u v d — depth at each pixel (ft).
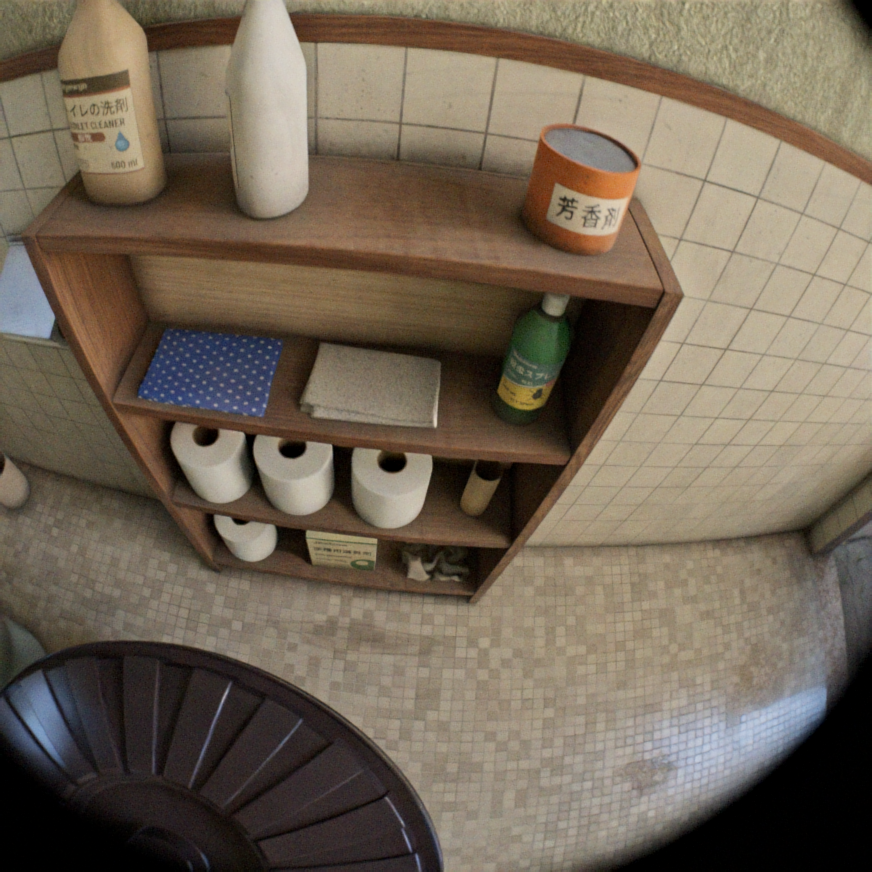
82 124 1.093
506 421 1.857
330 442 1.813
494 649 3.031
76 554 3.175
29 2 1.059
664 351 1.993
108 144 1.137
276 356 1.960
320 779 1.054
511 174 1.506
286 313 1.984
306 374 1.947
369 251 1.199
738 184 1.388
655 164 1.403
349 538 2.773
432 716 2.692
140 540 3.354
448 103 1.357
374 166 1.469
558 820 2.079
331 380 1.887
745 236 1.528
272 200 1.212
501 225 1.305
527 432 1.831
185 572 3.243
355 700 2.749
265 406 1.828
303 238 1.216
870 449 2.520
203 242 1.209
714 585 3.272
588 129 1.236
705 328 1.873
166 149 1.507
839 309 1.680
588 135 1.220
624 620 3.142
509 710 2.717
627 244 1.306
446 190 1.401
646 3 1.047
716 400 2.203
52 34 1.168
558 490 1.949
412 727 2.634
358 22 1.185
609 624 3.129
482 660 2.976
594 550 3.545
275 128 1.079
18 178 1.574
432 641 3.067
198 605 3.089
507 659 2.979
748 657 2.782
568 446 1.796
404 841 0.936
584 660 2.949
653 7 1.050
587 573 3.417
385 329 2.004
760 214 1.449
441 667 2.939
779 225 1.462
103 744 0.980
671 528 3.332
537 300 1.830
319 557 3.009
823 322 1.751
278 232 1.228
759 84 1.127
